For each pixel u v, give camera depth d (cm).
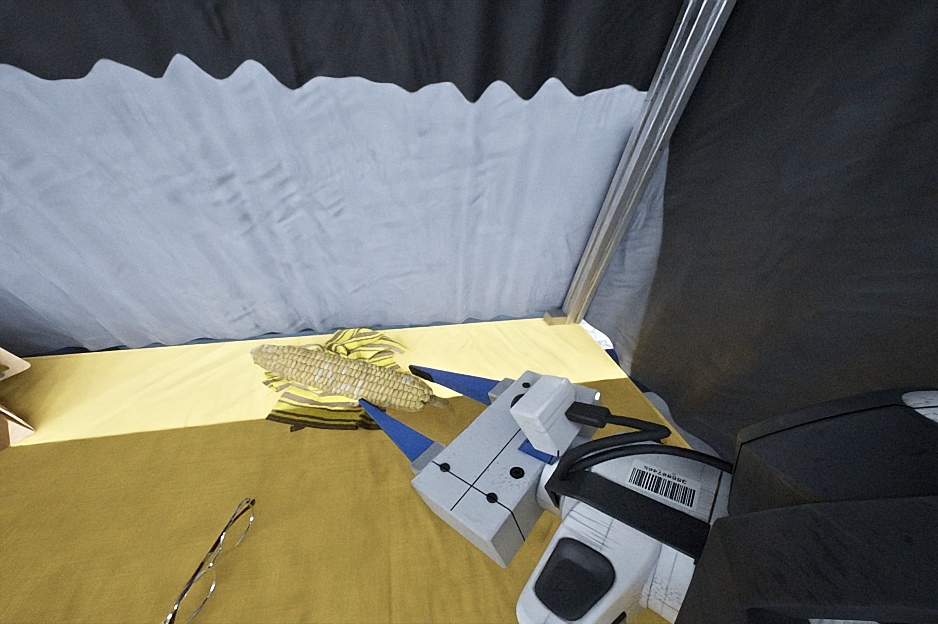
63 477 46.1
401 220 57.5
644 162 51.1
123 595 35.2
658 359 57.3
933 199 26.1
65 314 62.1
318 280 65.8
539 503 18.5
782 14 35.2
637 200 55.1
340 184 51.6
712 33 39.1
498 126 48.7
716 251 43.6
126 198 48.3
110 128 41.8
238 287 64.3
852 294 31.5
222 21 36.7
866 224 30.4
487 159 52.2
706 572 6.7
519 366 66.2
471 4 37.6
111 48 37.0
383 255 62.8
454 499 17.8
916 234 27.1
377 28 38.5
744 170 39.7
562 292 77.6
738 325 43.7
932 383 27.6
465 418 55.2
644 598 13.4
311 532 40.5
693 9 38.9
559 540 14.2
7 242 49.9
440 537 40.1
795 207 35.6
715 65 42.5
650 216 56.4
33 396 58.5
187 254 56.2
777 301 38.7
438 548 39.1
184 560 37.9
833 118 31.1
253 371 64.3
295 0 36.0
